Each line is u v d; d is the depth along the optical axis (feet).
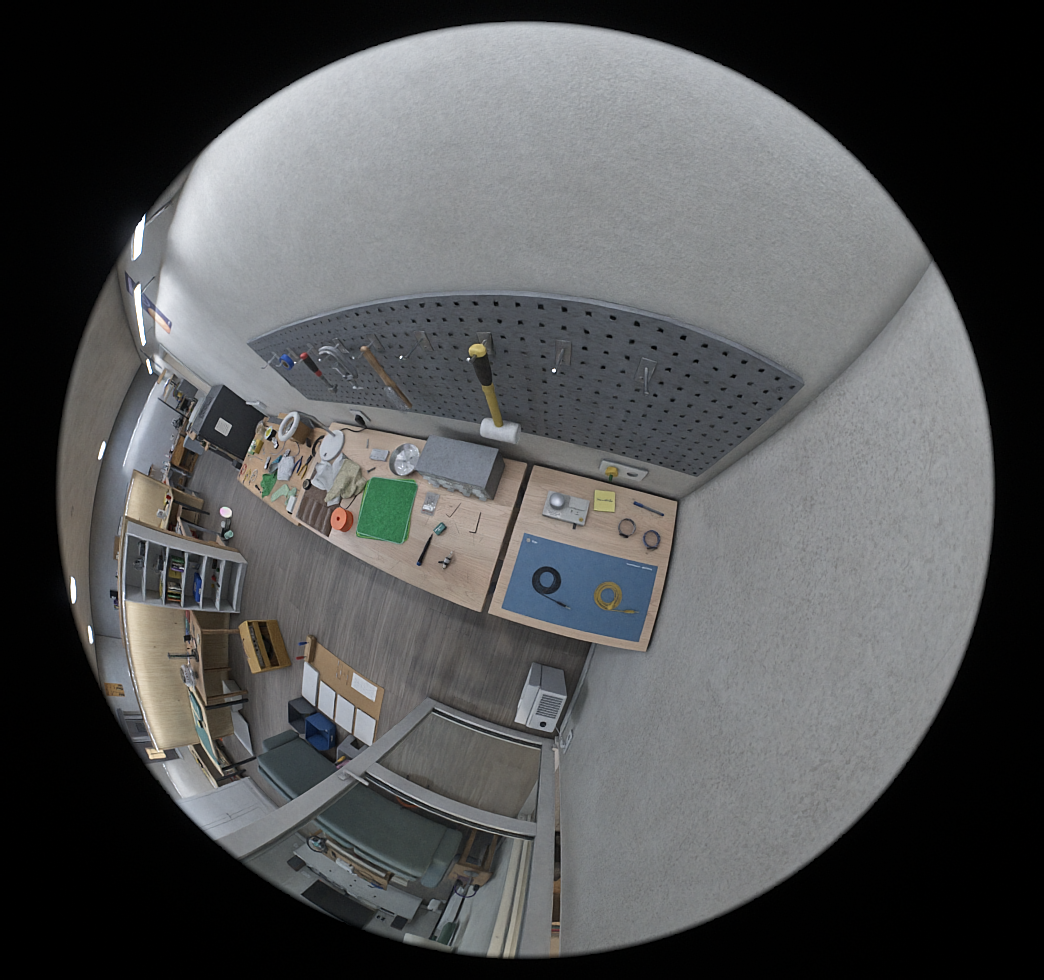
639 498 3.030
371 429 3.899
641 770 1.310
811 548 0.833
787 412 1.111
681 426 1.676
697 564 2.149
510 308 1.205
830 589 0.618
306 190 0.403
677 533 2.836
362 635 5.456
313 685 4.837
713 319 0.886
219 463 8.586
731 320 0.836
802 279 0.425
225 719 3.387
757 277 0.567
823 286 0.370
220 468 8.421
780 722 0.520
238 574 5.984
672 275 0.781
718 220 0.444
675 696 1.572
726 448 1.672
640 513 2.972
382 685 4.993
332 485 3.464
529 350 1.488
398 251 0.937
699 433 1.660
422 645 5.325
